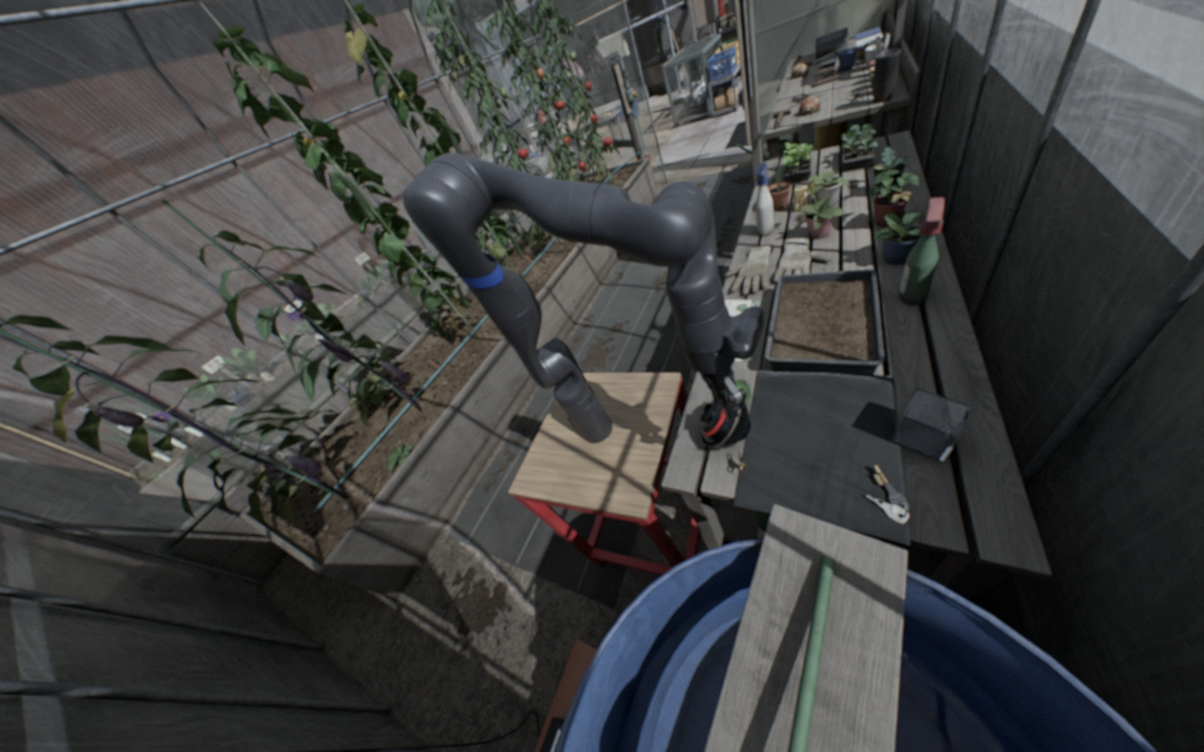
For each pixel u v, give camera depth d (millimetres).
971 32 1373
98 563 1566
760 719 364
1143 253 588
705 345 477
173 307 2554
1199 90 511
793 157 1492
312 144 1464
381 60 1691
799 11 2790
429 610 1510
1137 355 479
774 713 363
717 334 468
